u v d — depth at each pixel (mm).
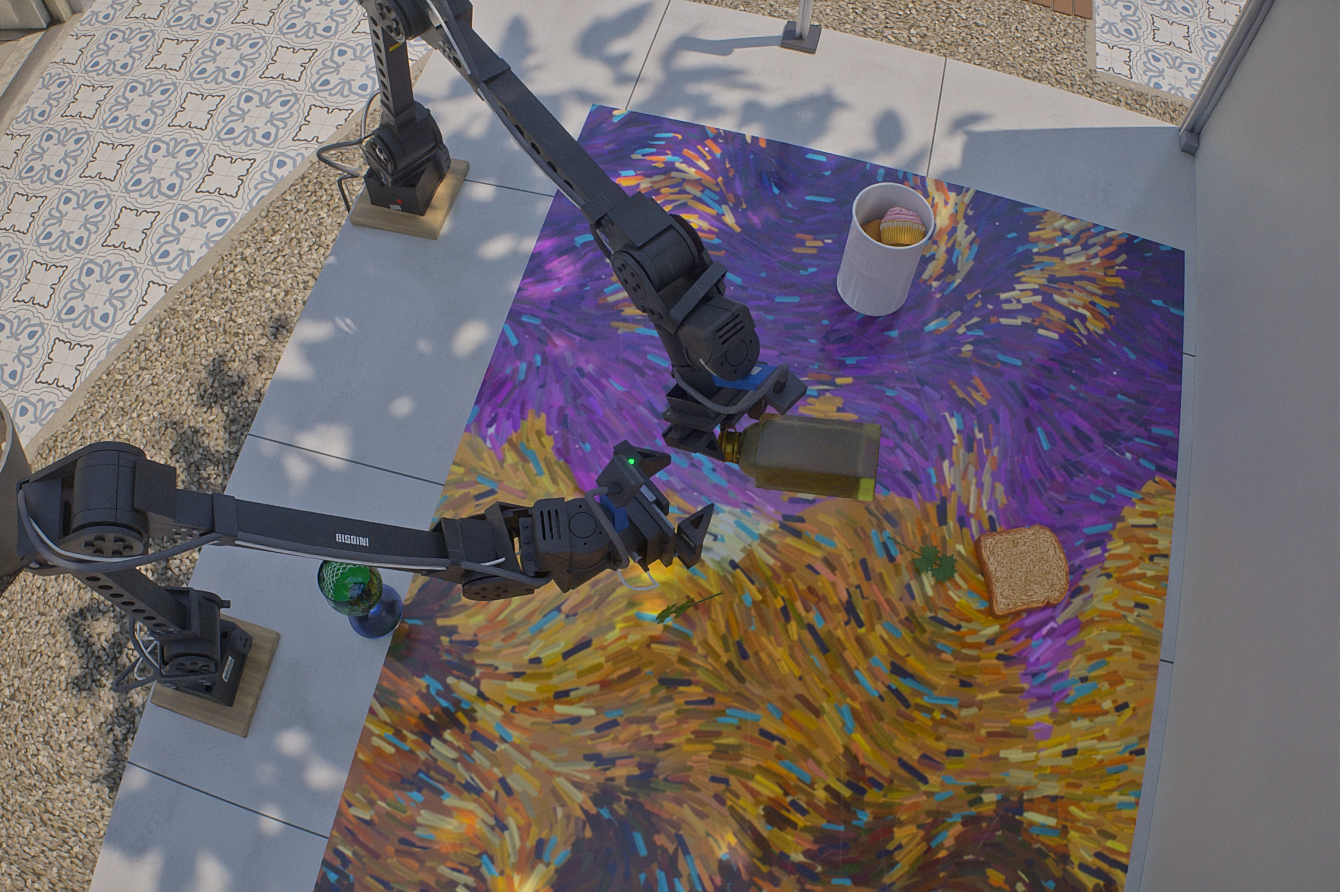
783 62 1760
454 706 1349
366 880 1262
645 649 1383
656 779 1322
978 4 2894
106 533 814
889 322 1569
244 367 2399
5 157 2646
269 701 1344
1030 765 1333
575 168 1070
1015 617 1407
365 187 1626
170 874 1251
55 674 2111
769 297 1579
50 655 2129
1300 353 1183
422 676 1362
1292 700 1019
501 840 1288
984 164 1690
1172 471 1492
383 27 1119
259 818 1286
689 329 1056
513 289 1578
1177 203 1680
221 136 2655
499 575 1064
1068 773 1329
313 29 2804
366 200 1616
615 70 1744
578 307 1566
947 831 1302
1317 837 885
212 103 2701
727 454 1211
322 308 1562
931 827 1303
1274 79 1376
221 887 1249
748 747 1339
